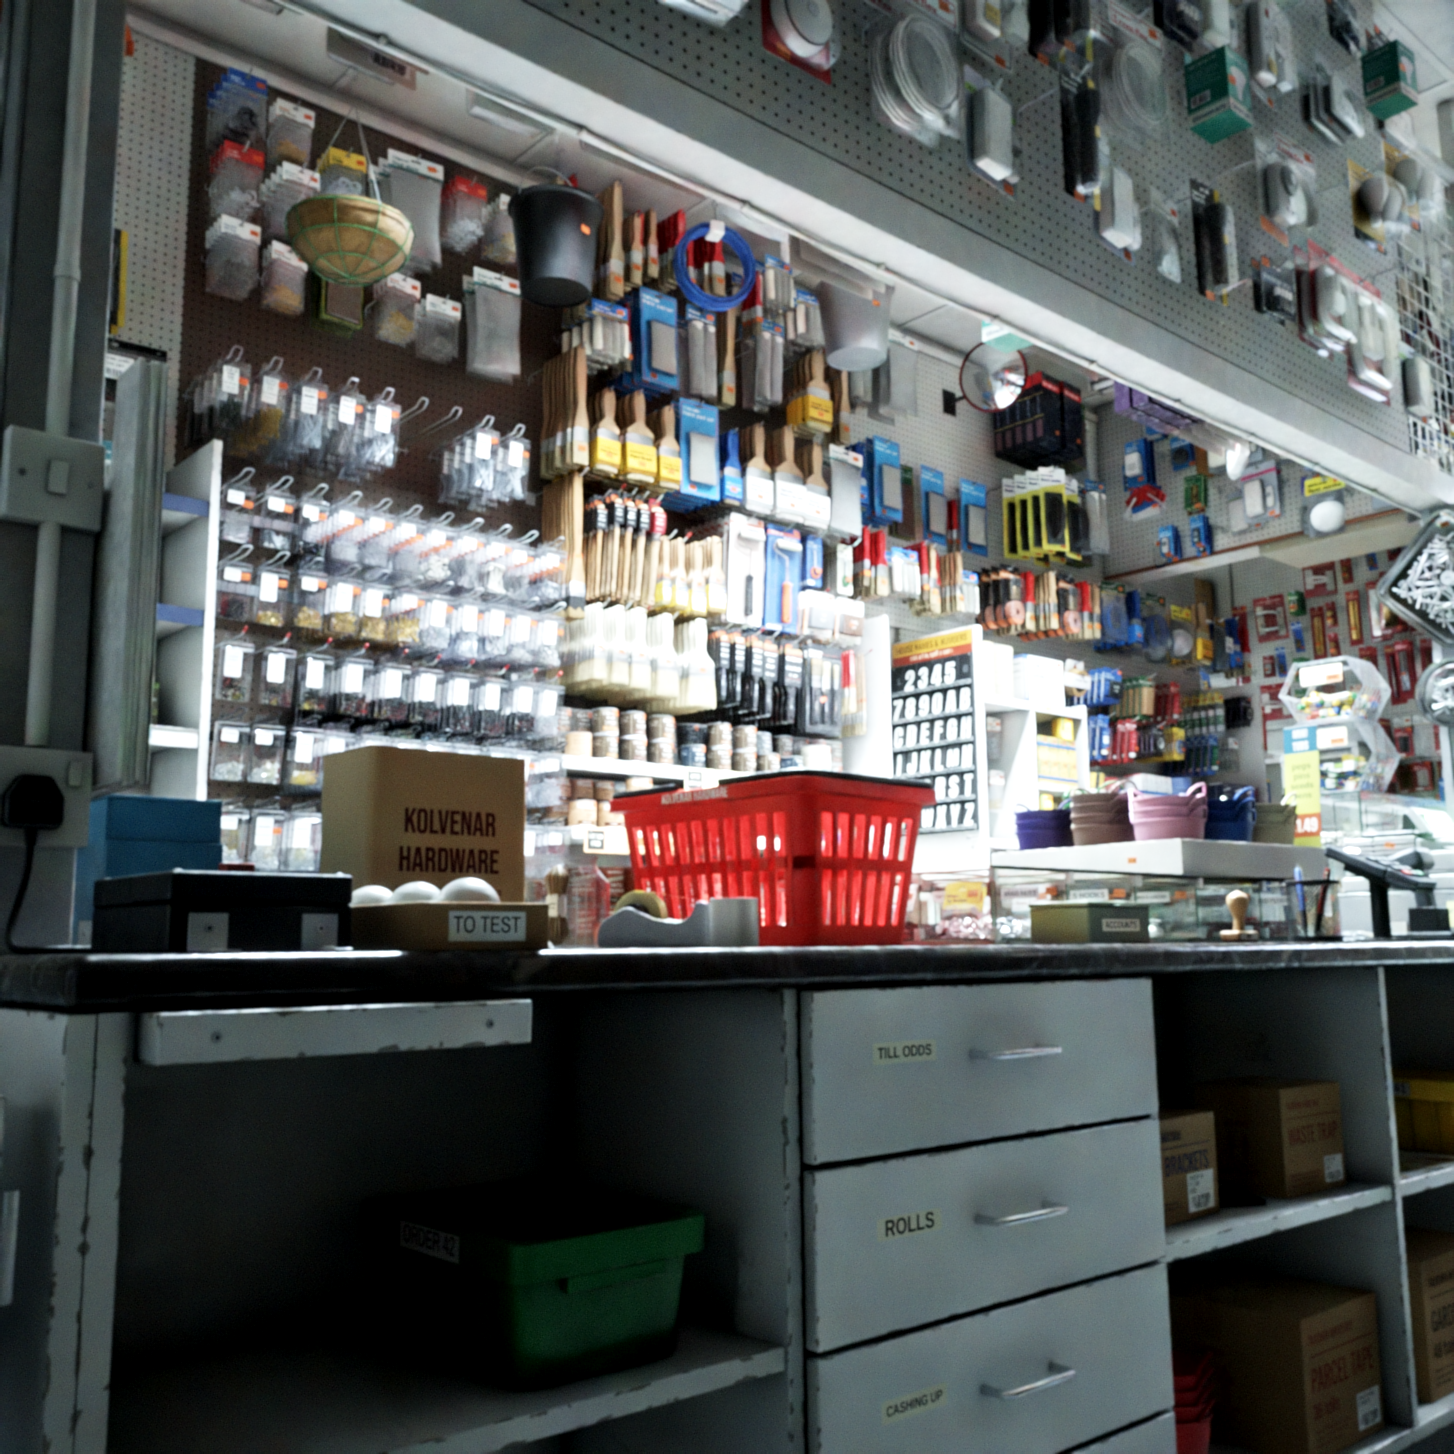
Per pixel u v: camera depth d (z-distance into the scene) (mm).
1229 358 2907
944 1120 1506
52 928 1283
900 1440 1407
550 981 1193
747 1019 1432
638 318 4368
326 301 3671
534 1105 1631
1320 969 2327
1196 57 2969
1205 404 2921
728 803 1966
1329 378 3214
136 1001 970
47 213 1356
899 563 4978
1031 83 2534
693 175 2037
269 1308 1402
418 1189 1523
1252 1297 2157
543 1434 1165
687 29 1967
